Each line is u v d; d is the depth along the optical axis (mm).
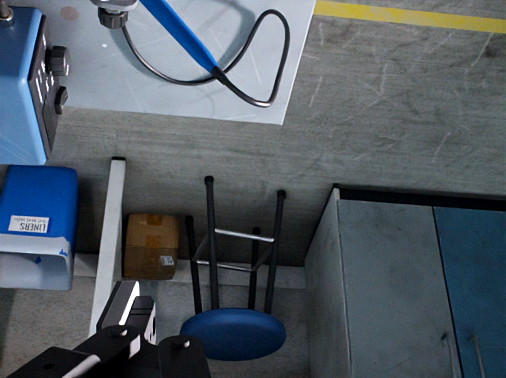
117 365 192
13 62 579
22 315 2408
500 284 2055
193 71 694
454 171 2157
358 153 2082
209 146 2052
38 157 650
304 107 1916
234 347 2060
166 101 730
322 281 2250
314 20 1667
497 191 2245
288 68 691
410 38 1715
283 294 2584
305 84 1843
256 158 2100
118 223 1970
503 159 2109
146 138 2021
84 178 2179
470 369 1894
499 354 1930
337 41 1721
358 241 2071
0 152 643
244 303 2543
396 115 1945
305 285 2600
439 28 1689
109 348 194
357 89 1859
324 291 2213
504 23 1678
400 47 1738
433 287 2019
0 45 588
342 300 1992
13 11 611
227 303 2534
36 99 596
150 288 2526
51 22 643
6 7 588
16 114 601
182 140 2029
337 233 2104
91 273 2512
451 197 2265
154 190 2233
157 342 2418
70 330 2401
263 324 1945
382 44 1730
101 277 1865
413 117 1952
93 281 2511
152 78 702
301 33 655
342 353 1951
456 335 1946
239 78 703
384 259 2049
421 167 2139
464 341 1938
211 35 656
